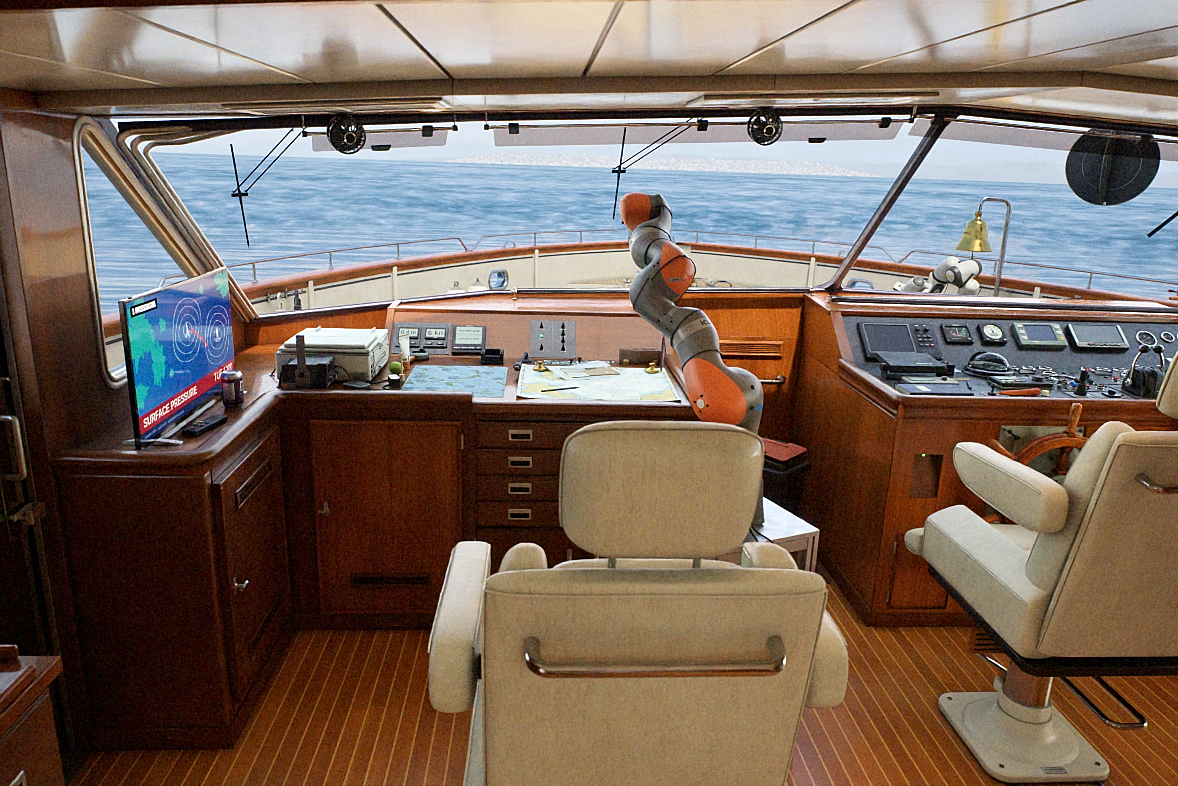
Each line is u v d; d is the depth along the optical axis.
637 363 3.501
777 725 1.238
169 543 2.258
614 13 1.305
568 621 1.117
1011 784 2.392
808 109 2.882
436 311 3.647
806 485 3.990
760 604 1.121
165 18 1.178
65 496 2.204
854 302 3.853
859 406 3.352
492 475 2.942
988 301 3.870
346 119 2.469
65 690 2.332
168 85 2.059
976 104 2.840
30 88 1.986
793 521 2.443
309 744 2.463
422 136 2.739
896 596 3.186
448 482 2.927
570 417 2.915
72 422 2.267
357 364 3.039
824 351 3.771
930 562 2.613
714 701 1.202
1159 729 2.661
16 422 2.059
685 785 1.285
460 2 1.071
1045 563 2.077
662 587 1.103
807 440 3.986
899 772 2.431
